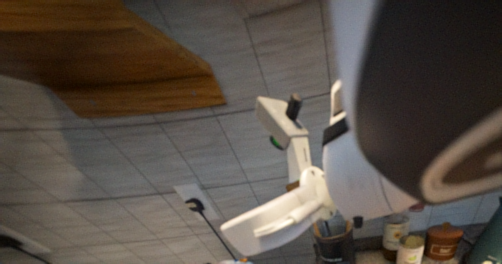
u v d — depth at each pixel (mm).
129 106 417
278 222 119
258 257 701
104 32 267
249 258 705
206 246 671
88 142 477
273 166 484
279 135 154
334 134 132
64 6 257
